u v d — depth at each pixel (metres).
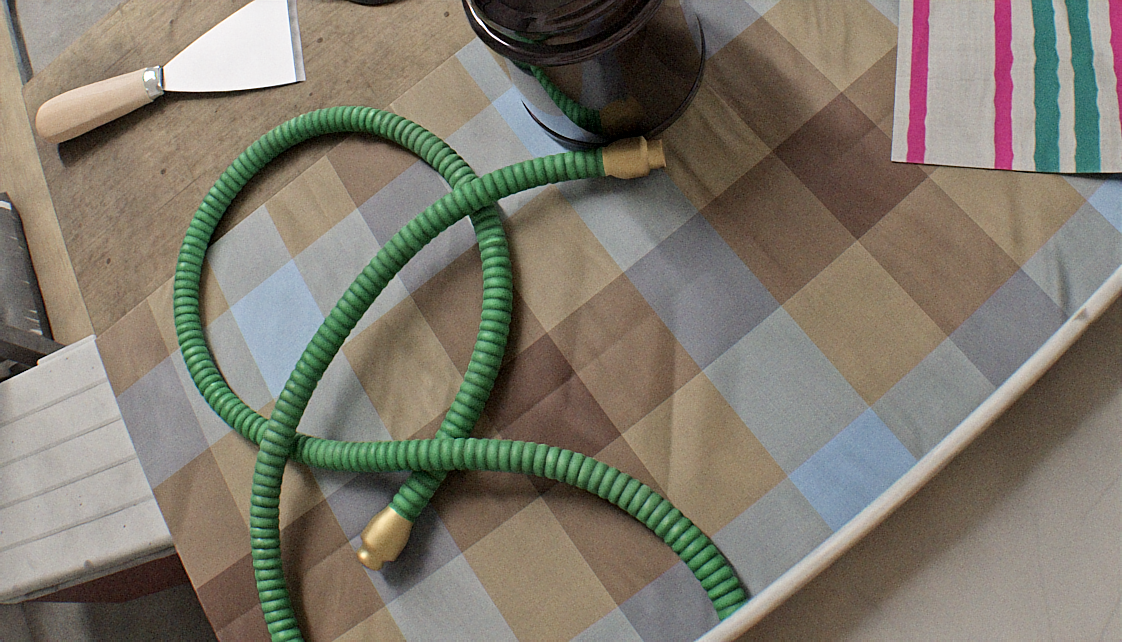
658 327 0.405
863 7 0.455
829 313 0.388
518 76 0.400
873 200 0.407
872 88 0.433
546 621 0.353
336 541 0.391
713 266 0.412
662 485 0.370
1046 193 0.385
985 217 0.388
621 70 0.388
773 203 0.419
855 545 0.101
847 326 0.383
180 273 0.467
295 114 0.518
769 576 0.340
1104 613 0.089
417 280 0.447
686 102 0.447
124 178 0.530
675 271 0.416
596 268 0.426
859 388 0.368
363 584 0.378
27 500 1.046
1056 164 0.388
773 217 0.416
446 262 0.447
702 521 0.358
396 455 0.377
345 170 0.489
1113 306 0.106
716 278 0.409
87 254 0.510
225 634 0.379
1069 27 0.414
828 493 0.351
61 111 0.537
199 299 0.473
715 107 0.450
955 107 0.416
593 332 0.411
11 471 1.073
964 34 0.430
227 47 0.551
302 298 0.458
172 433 0.438
